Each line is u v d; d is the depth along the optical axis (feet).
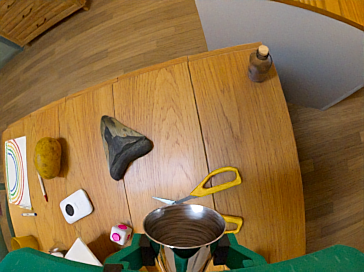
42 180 1.546
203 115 1.293
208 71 1.315
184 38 4.049
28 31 4.506
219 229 0.396
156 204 1.298
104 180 1.398
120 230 1.226
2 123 5.310
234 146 1.232
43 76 4.925
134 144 1.317
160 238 0.428
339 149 3.143
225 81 1.284
